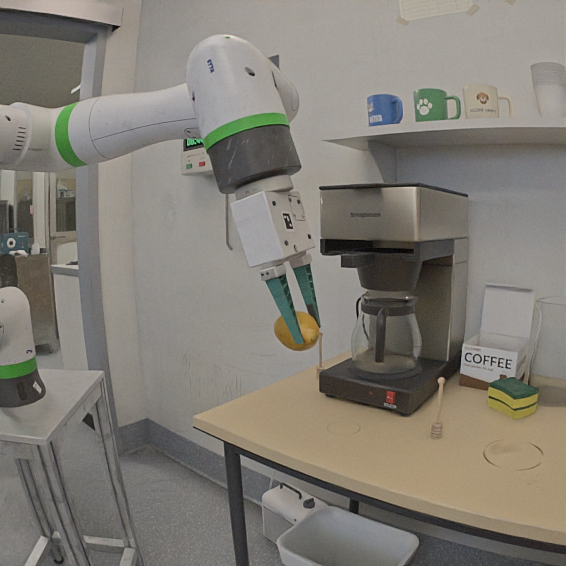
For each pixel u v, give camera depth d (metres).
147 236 1.869
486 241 0.994
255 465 1.620
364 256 0.766
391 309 0.829
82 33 1.590
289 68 1.287
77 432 2.153
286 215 0.494
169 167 1.719
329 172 1.253
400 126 0.884
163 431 2.003
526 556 0.958
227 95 0.450
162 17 1.671
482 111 0.819
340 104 1.195
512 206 0.938
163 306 1.852
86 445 2.020
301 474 0.706
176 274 1.764
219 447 1.745
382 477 0.584
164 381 1.931
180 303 1.771
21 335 0.820
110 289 1.890
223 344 1.634
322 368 1.003
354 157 1.194
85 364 2.117
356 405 0.849
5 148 0.580
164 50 1.677
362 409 0.829
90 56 1.675
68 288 2.134
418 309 0.951
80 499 1.542
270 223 0.461
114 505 1.098
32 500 1.083
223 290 1.596
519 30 0.830
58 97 4.392
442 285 0.909
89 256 1.785
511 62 0.867
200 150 1.441
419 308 0.950
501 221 0.962
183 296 1.752
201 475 1.829
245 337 1.555
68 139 0.655
